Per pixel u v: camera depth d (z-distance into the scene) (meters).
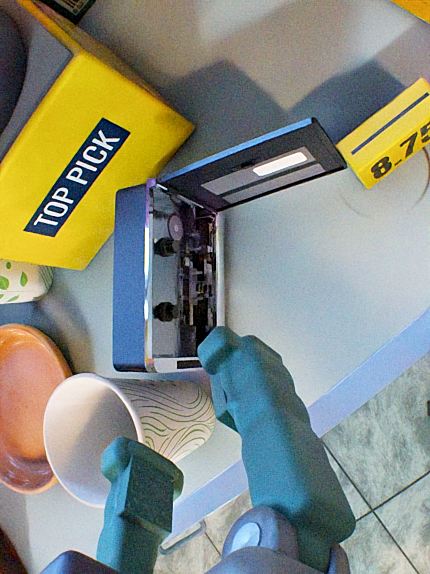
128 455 0.185
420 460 0.770
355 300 0.309
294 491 0.097
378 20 0.308
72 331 0.424
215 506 0.347
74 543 0.414
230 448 0.345
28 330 0.413
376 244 0.304
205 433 0.338
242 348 0.167
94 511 0.403
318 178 0.325
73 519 0.415
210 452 0.352
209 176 0.286
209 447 0.353
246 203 0.351
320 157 0.282
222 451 0.348
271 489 0.104
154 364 0.269
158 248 0.310
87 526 0.407
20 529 0.451
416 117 0.258
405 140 0.267
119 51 0.422
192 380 0.363
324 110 0.325
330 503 0.096
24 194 0.306
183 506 0.360
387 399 0.807
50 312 0.440
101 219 0.381
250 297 0.345
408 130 0.260
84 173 0.329
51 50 0.263
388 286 0.299
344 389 0.308
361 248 0.309
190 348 0.337
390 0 0.299
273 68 0.346
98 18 0.440
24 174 0.294
